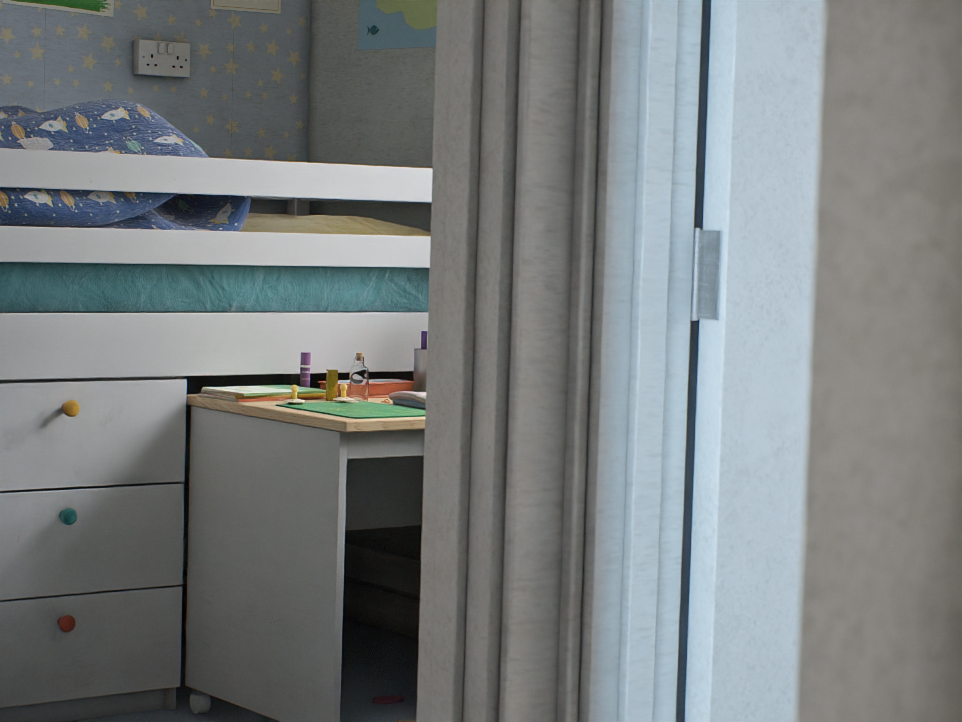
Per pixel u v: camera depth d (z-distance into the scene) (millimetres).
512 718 1841
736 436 1884
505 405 1831
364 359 4772
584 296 1838
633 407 1854
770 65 1874
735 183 1863
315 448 4150
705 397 1890
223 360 4557
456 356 1846
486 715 1842
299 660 4207
